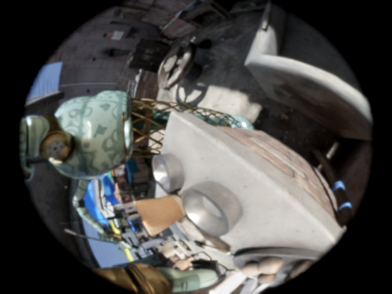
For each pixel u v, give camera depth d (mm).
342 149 213
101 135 202
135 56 1448
